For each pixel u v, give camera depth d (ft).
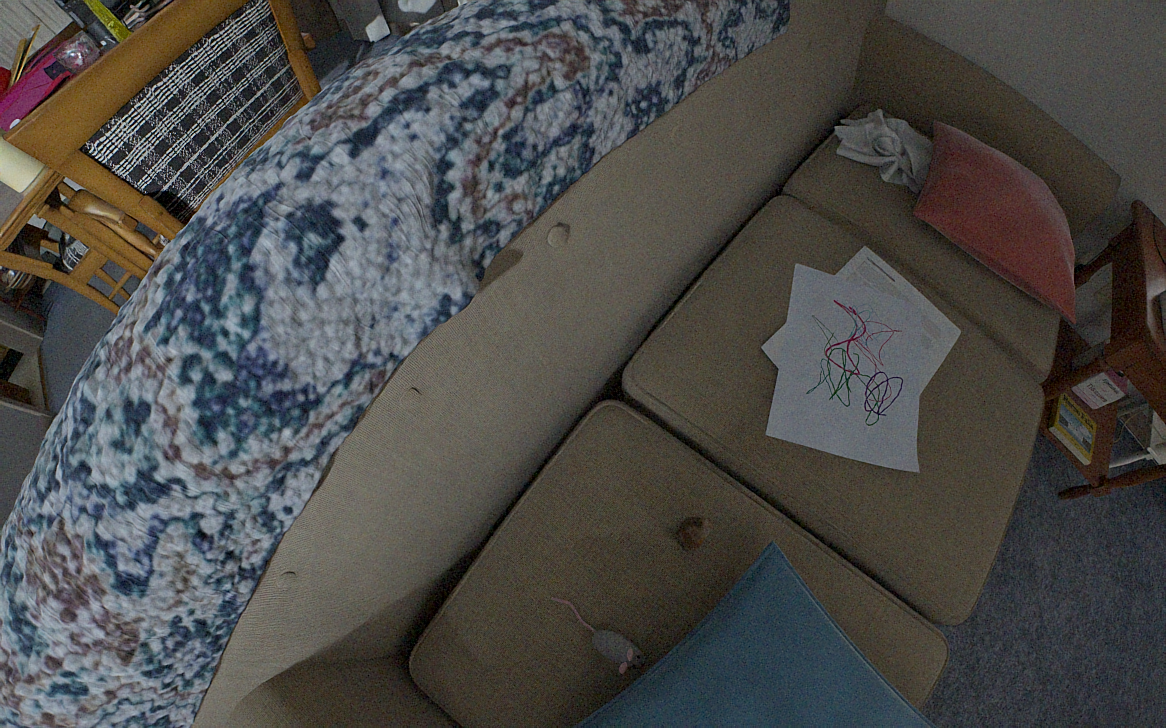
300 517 0.928
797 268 1.921
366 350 0.870
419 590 1.604
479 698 1.458
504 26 0.731
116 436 0.482
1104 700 2.604
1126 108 1.476
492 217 0.961
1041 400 1.839
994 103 1.865
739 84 1.450
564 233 1.248
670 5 0.918
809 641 1.280
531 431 1.730
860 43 2.072
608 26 0.849
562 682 1.485
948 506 1.658
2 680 0.323
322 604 1.142
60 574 0.416
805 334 1.837
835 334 1.847
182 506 0.596
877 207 2.059
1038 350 1.895
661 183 1.480
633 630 1.544
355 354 0.846
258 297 0.610
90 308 3.628
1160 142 1.447
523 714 1.449
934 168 1.926
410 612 1.619
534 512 1.647
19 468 2.245
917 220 2.055
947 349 1.839
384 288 0.813
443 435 1.307
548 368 1.593
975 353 1.843
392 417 1.082
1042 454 3.205
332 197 0.645
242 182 0.569
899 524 1.641
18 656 0.351
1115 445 3.254
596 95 0.950
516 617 1.539
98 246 2.107
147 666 0.570
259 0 1.095
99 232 1.681
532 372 1.523
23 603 0.366
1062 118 1.887
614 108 1.020
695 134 1.461
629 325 1.921
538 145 0.923
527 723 1.441
